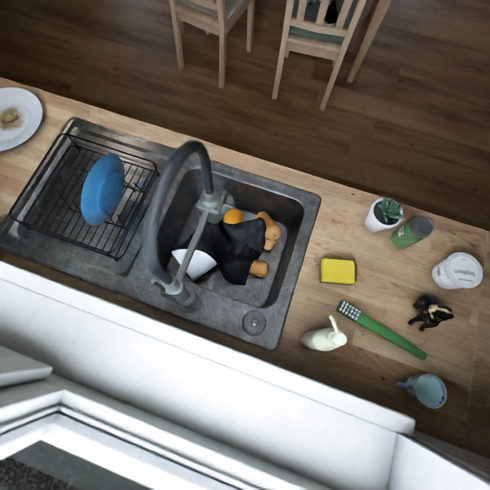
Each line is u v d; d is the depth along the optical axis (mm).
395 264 861
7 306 607
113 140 977
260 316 805
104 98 2153
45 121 996
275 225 971
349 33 1629
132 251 869
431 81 2230
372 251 872
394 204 800
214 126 2090
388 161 2020
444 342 799
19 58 2256
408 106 2159
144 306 819
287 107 2145
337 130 2090
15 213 894
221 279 1026
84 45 2301
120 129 990
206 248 926
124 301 822
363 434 545
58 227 889
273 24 2387
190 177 980
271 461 532
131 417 499
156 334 594
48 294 615
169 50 2294
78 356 580
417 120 2123
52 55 2268
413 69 2263
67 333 593
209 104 2146
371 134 2083
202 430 545
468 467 417
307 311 819
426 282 847
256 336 796
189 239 959
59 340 589
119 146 975
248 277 1029
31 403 428
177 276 584
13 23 2363
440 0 2489
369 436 545
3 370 430
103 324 598
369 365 780
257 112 2129
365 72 2249
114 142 978
